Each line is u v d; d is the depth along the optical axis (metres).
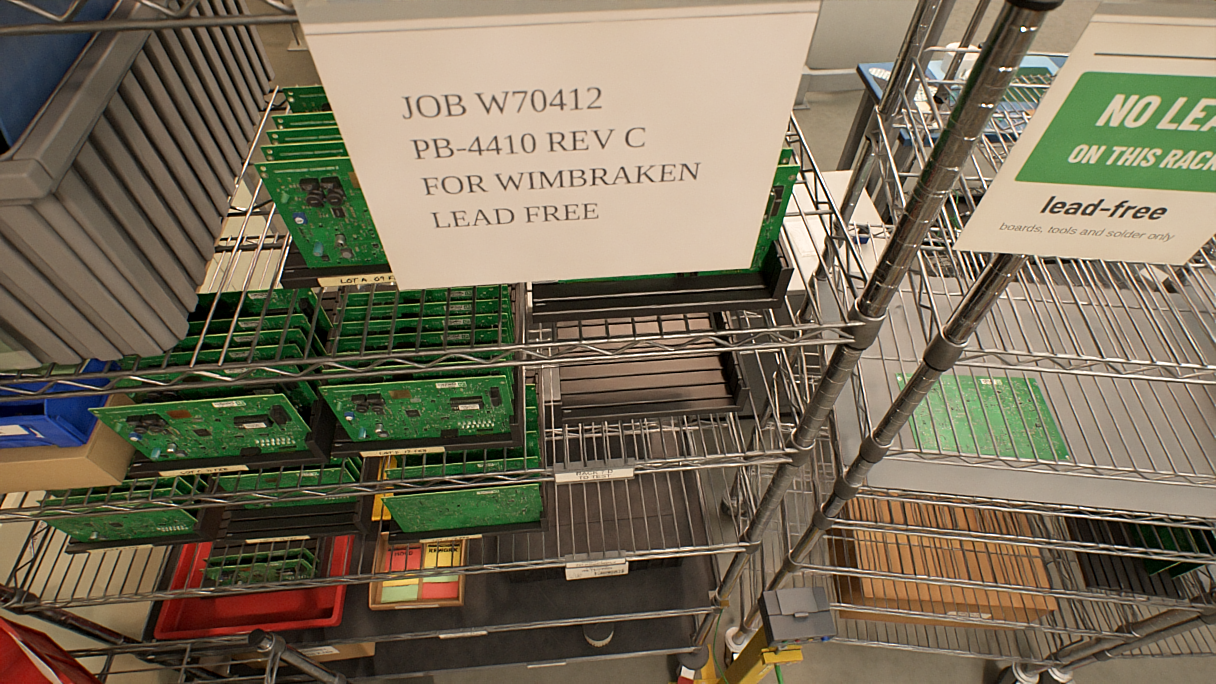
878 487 0.969
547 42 0.356
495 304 0.769
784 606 1.112
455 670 1.625
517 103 0.385
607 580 1.382
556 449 1.438
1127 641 1.397
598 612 1.342
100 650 1.042
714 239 0.488
